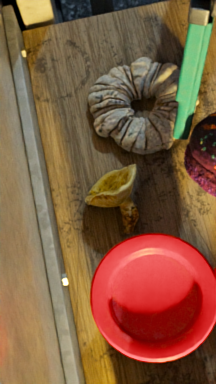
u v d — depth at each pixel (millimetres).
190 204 628
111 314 514
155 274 529
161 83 650
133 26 700
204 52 398
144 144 634
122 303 523
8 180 464
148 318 518
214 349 580
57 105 674
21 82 630
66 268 615
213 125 427
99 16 707
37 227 573
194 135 432
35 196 589
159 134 630
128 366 581
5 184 447
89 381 579
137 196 634
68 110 671
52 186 644
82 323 596
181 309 518
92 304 517
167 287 525
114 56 689
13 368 342
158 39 692
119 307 522
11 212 447
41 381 420
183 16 699
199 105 662
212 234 616
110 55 690
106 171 645
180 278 527
